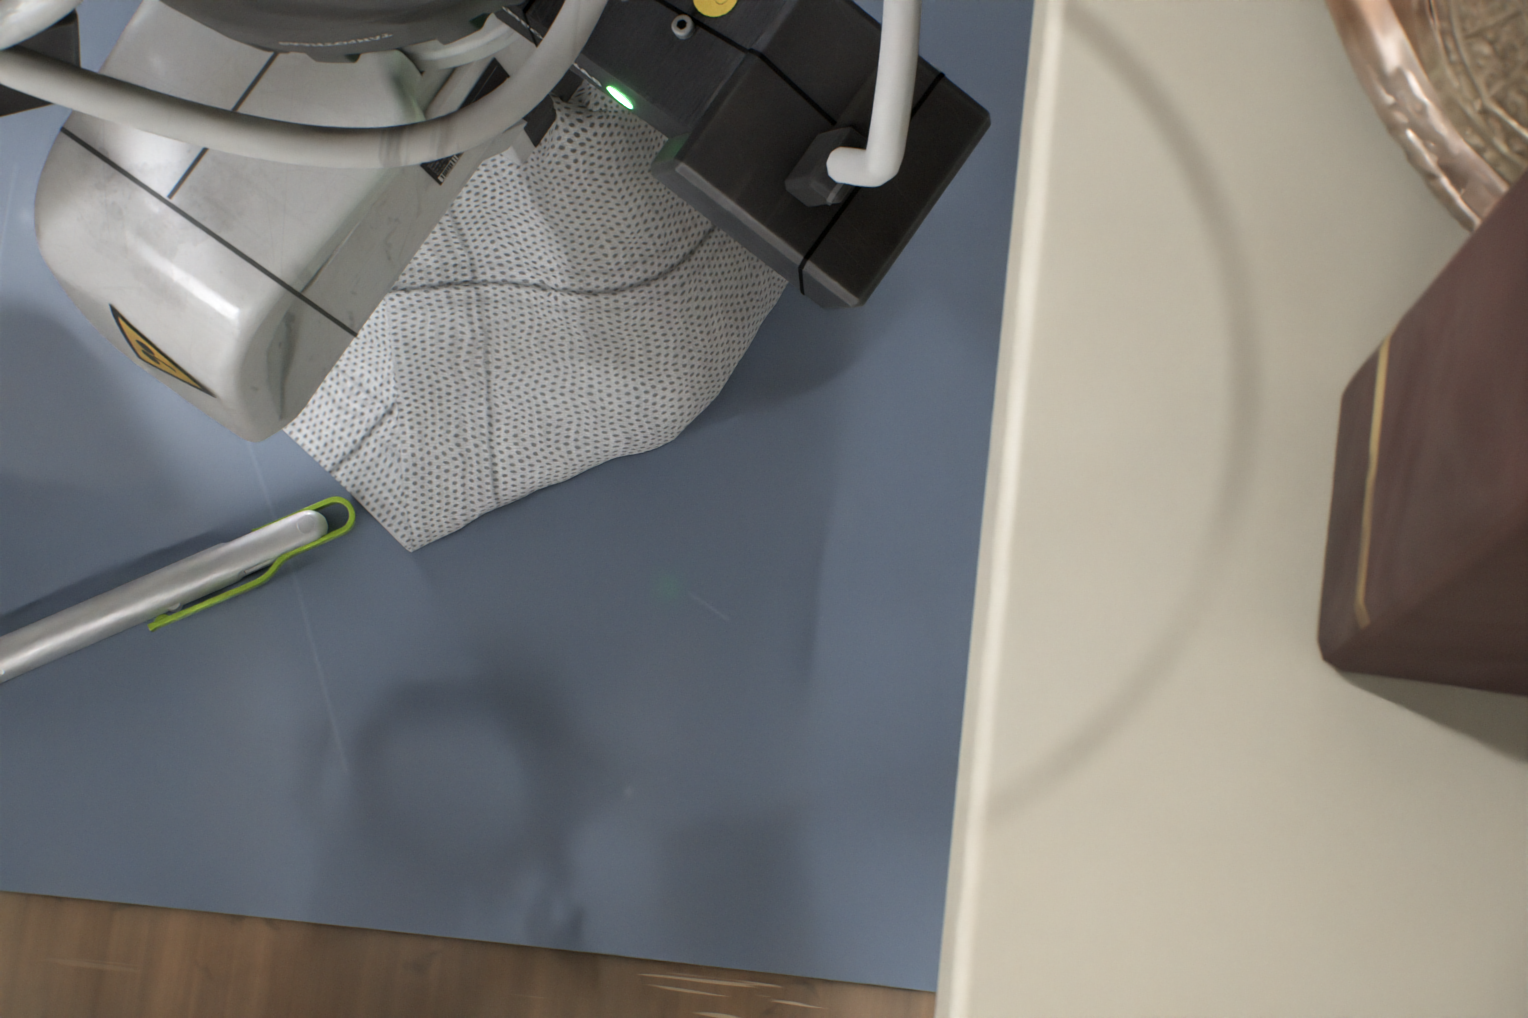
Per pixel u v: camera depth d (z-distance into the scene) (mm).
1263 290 271
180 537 732
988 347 745
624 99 508
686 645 728
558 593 731
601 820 719
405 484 715
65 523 732
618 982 712
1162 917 259
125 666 725
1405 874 260
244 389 542
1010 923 259
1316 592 265
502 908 714
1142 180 273
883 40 450
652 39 499
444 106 558
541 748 722
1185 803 261
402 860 716
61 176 528
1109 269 271
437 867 716
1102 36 276
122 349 571
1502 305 208
